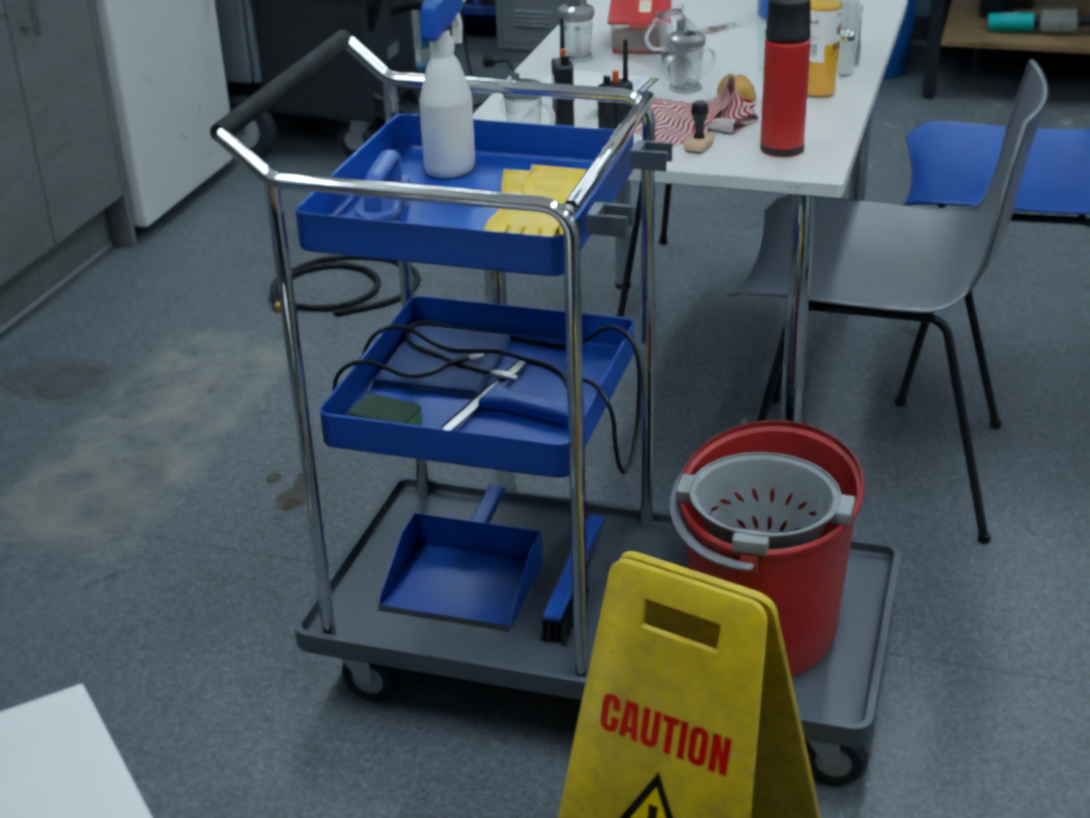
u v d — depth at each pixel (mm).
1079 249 4027
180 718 2570
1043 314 3721
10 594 2876
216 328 3778
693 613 1842
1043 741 2468
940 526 2980
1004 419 3312
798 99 2591
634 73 3044
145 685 2644
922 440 3249
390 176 2277
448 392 2451
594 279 3956
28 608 2838
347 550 2681
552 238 2048
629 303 3834
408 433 2274
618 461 2398
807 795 2060
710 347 3626
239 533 3024
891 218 3089
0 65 3564
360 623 2538
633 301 3843
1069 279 3879
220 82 4497
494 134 2442
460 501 2838
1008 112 4906
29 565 2953
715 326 3716
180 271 4064
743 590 1821
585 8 3067
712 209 4318
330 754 2485
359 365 2438
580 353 2103
